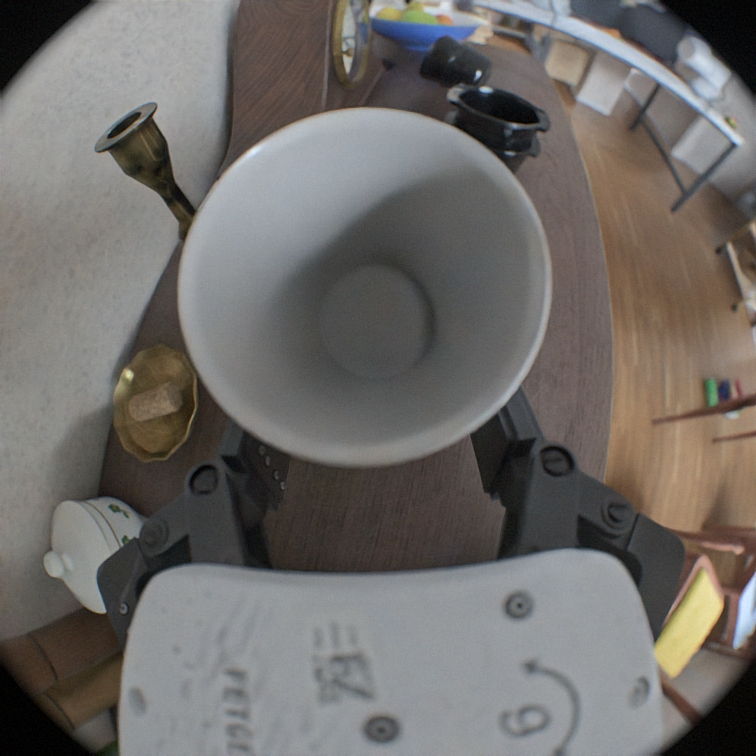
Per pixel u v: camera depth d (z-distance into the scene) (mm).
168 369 229
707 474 965
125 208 191
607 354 236
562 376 232
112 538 140
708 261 1296
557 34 1319
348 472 217
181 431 215
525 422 71
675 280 1234
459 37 332
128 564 54
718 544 486
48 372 155
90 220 159
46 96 61
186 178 252
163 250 262
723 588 521
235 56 167
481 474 92
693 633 390
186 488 65
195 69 174
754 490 898
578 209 278
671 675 361
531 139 217
